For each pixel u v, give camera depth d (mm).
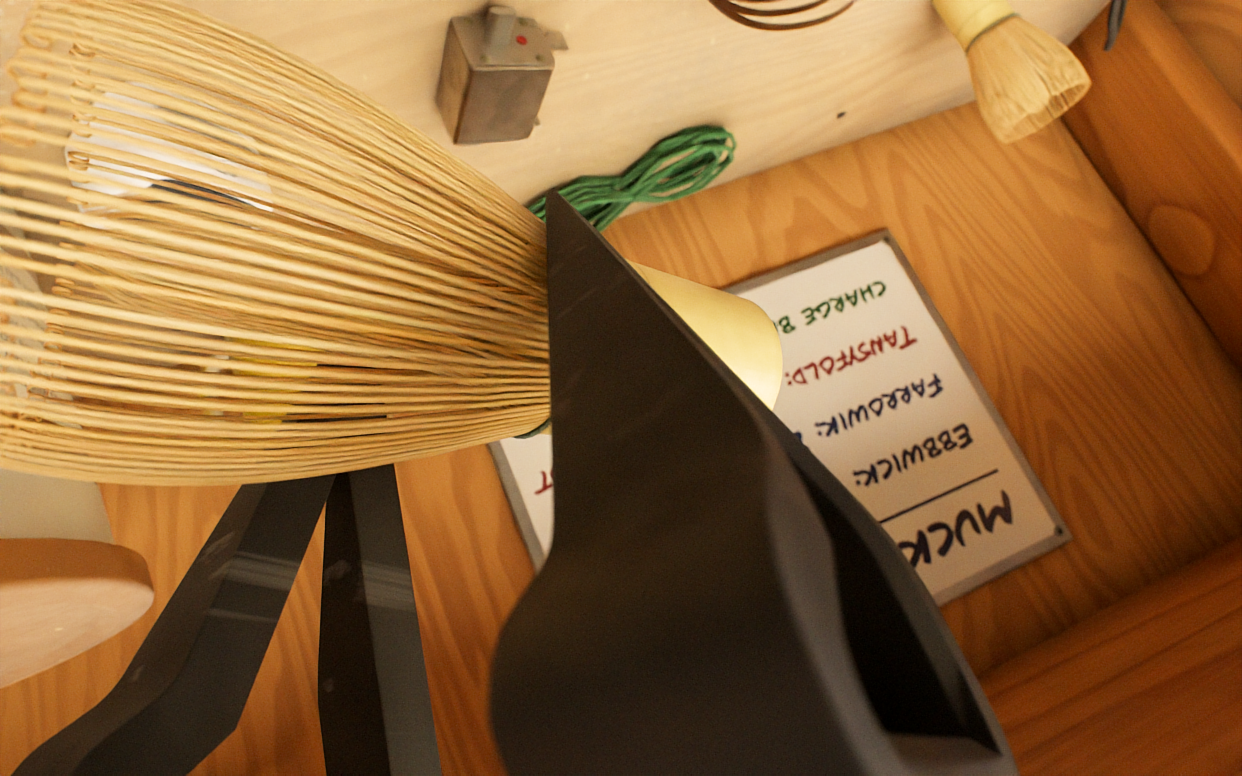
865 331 515
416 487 456
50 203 299
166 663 84
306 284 61
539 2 307
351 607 106
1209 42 510
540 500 454
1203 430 522
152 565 426
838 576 66
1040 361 528
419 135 78
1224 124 499
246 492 99
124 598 241
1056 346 533
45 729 395
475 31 296
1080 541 486
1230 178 497
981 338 529
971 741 58
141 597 252
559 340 66
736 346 111
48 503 219
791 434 72
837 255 533
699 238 534
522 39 305
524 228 85
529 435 100
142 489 439
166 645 87
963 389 507
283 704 410
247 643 87
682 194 489
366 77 306
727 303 115
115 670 407
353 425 72
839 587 66
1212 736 281
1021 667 433
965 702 61
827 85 474
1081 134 588
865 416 494
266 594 91
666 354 54
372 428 74
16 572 187
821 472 69
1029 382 521
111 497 436
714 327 108
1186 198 529
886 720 63
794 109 486
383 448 79
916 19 444
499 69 295
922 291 530
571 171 443
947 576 463
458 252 73
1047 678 401
